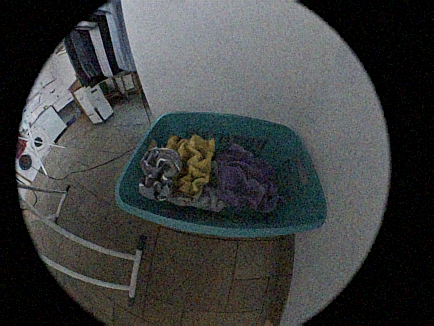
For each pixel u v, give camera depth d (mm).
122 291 163
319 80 145
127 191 221
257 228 151
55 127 895
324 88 147
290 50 123
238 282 230
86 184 460
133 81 1220
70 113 1418
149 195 240
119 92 1398
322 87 154
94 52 238
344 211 96
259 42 139
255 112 340
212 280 244
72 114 1502
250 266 265
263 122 335
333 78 97
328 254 89
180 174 305
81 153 649
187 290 217
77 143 774
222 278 247
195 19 111
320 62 98
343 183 117
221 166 324
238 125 369
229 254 303
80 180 474
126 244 305
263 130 361
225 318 126
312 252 143
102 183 472
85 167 544
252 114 351
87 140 768
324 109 173
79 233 271
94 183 468
